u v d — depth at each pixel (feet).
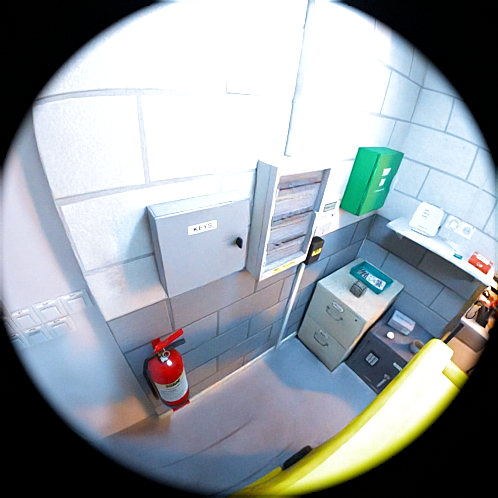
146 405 4.178
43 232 1.710
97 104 1.392
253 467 3.902
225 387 5.239
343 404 5.067
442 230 4.351
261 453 4.139
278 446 4.270
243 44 1.724
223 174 2.325
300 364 5.891
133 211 1.965
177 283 2.342
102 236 1.905
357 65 2.571
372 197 3.841
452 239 4.224
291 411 4.895
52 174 1.437
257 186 2.607
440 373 1.611
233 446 4.213
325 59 2.261
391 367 4.765
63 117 1.304
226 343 4.357
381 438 1.221
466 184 3.747
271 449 4.214
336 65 2.392
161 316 2.879
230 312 3.825
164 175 1.966
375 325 5.162
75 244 1.790
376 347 4.998
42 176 1.515
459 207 3.967
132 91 1.482
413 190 4.635
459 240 4.111
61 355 2.404
